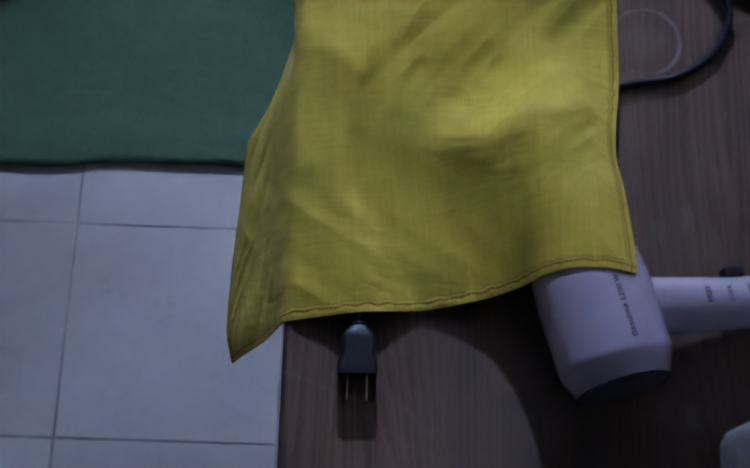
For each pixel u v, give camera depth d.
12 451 1.596
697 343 0.794
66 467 1.591
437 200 0.809
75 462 1.594
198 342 1.649
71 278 1.672
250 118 1.747
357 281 0.787
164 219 1.703
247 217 0.893
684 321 0.754
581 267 0.731
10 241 1.686
